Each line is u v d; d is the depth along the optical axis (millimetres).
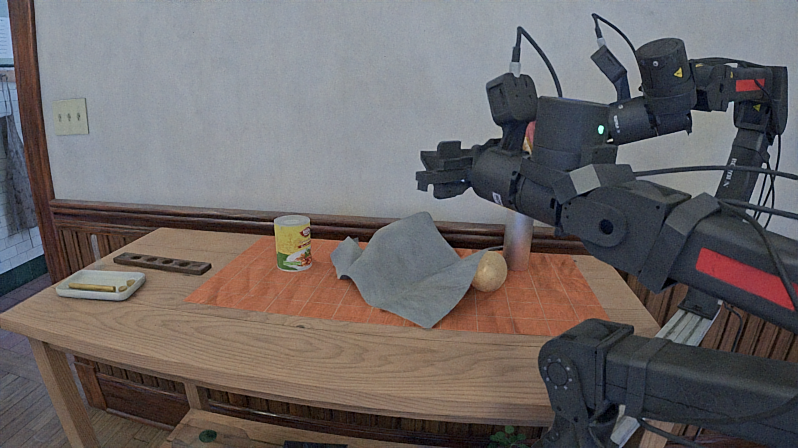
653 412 296
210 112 1123
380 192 1124
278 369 579
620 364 319
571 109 326
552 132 341
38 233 2681
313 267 919
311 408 1361
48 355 682
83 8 1080
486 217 1103
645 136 500
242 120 1118
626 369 315
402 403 539
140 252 970
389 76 1033
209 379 577
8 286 2411
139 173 1211
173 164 1185
